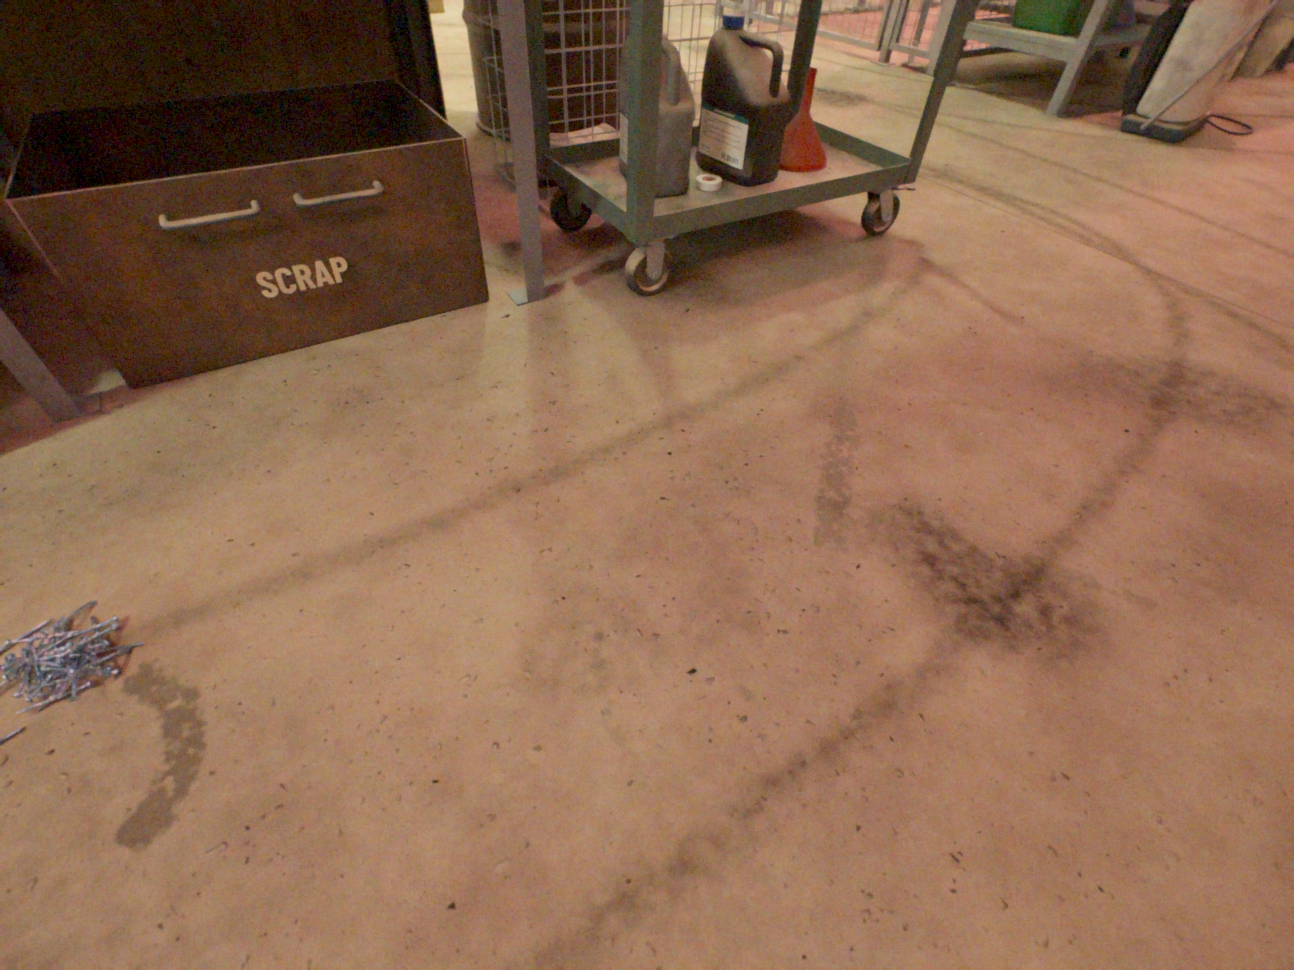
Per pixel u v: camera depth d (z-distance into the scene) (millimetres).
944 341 1173
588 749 614
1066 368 1120
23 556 760
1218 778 609
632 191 1076
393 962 490
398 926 507
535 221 1130
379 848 547
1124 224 1604
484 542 798
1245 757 625
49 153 1054
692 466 909
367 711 635
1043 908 528
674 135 1203
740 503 859
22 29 1040
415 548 787
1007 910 526
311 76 1275
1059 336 1198
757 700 655
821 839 562
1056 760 618
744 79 1224
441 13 3552
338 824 559
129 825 554
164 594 727
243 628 698
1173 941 514
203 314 984
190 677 655
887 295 1295
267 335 1053
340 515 823
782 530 826
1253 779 610
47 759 592
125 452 897
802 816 575
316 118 1255
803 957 500
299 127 1250
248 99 1182
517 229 1477
